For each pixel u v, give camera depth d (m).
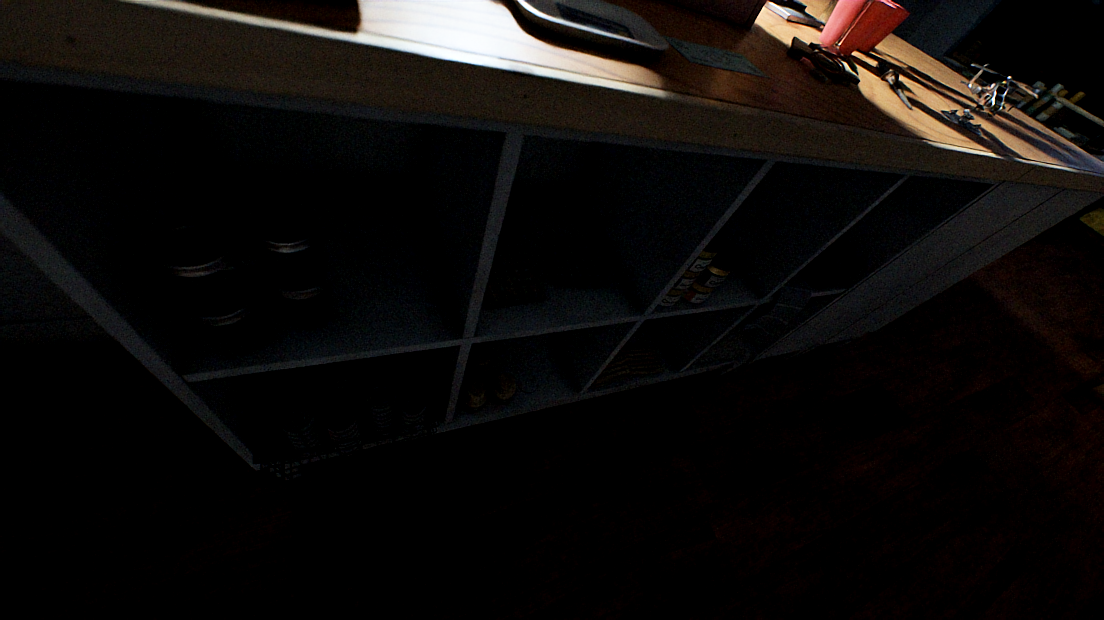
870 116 0.572
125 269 0.388
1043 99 3.505
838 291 1.085
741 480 1.292
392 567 0.882
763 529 1.213
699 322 1.122
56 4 0.194
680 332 1.195
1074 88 7.686
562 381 1.072
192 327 0.509
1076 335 2.890
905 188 0.955
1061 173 0.859
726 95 0.418
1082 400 2.332
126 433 0.877
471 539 0.960
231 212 0.629
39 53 0.206
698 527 1.154
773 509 1.265
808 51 0.642
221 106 0.580
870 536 1.318
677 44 0.475
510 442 1.131
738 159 0.549
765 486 1.307
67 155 0.326
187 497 0.845
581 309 0.738
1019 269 3.361
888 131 0.551
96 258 0.348
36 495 0.778
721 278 0.787
